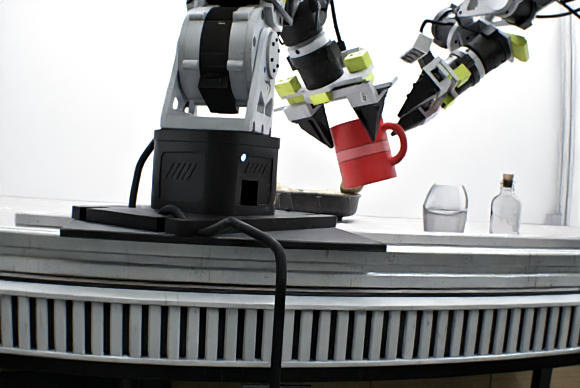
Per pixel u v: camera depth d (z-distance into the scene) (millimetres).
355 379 479
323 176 1459
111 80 1352
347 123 927
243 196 532
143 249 444
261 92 528
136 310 403
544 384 1559
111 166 1360
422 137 1506
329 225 587
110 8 1343
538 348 468
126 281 442
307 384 1536
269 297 442
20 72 1307
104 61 1346
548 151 1584
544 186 1585
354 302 442
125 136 1364
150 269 446
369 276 480
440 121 1514
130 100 1363
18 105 1310
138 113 1367
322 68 861
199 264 458
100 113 1350
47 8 1312
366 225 1180
